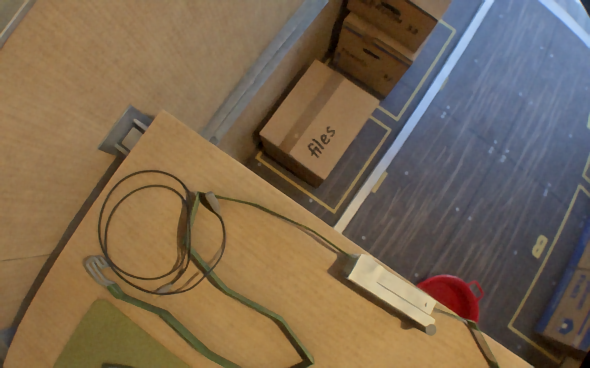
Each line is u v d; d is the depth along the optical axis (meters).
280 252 0.486
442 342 0.467
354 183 1.502
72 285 0.479
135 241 0.489
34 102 0.342
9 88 0.298
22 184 0.396
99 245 0.488
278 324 0.472
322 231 0.490
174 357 0.462
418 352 0.465
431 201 1.489
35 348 0.465
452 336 0.468
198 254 0.483
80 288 0.479
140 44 0.449
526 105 1.552
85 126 0.451
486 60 1.583
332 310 0.475
